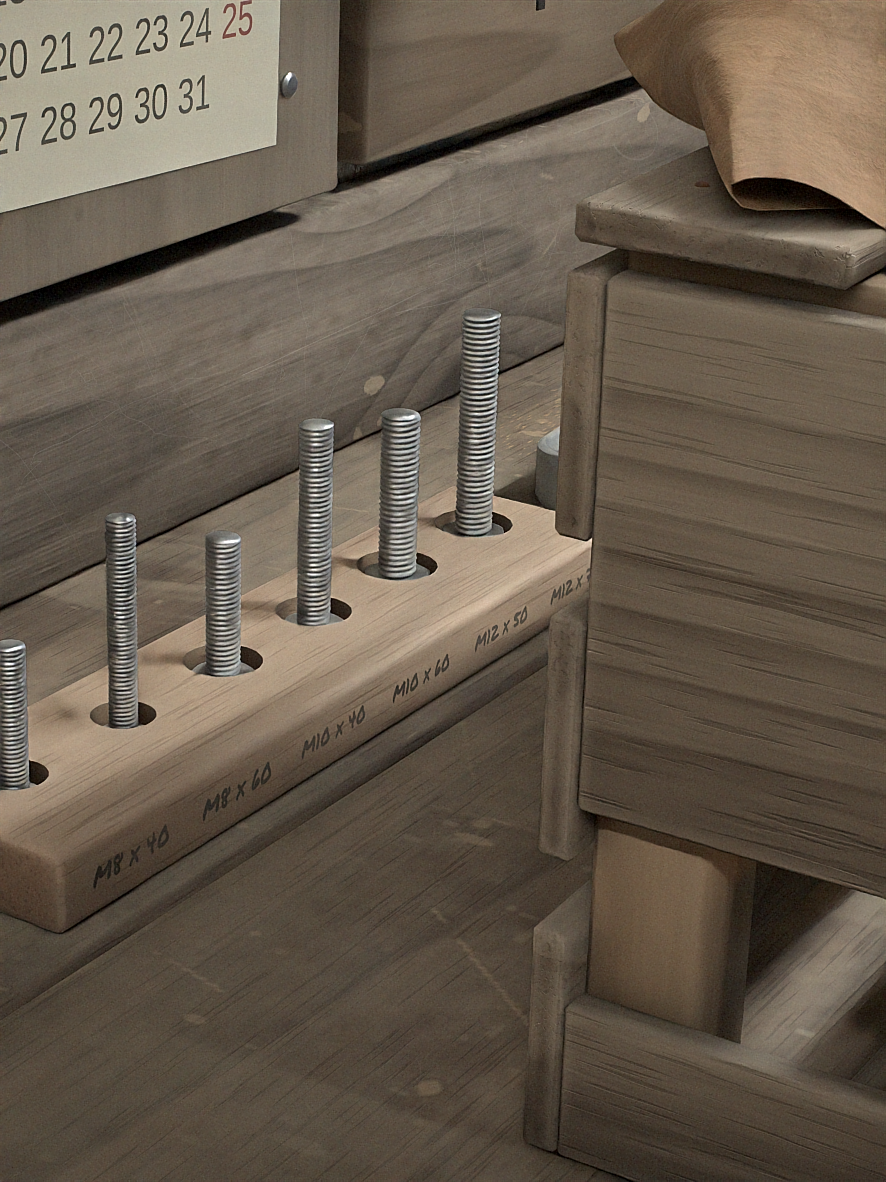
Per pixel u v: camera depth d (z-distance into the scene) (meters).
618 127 1.084
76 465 0.837
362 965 0.639
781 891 0.650
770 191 0.485
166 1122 0.577
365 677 0.739
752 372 0.481
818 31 0.502
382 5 0.925
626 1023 0.544
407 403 0.996
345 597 0.788
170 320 0.861
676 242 0.481
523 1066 0.601
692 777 0.515
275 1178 0.560
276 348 0.915
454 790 0.725
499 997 0.628
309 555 0.767
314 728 0.722
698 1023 0.545
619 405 0.498
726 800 0.513
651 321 0.489
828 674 0.493
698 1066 0.536
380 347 0.971
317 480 0.758
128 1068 0.596
